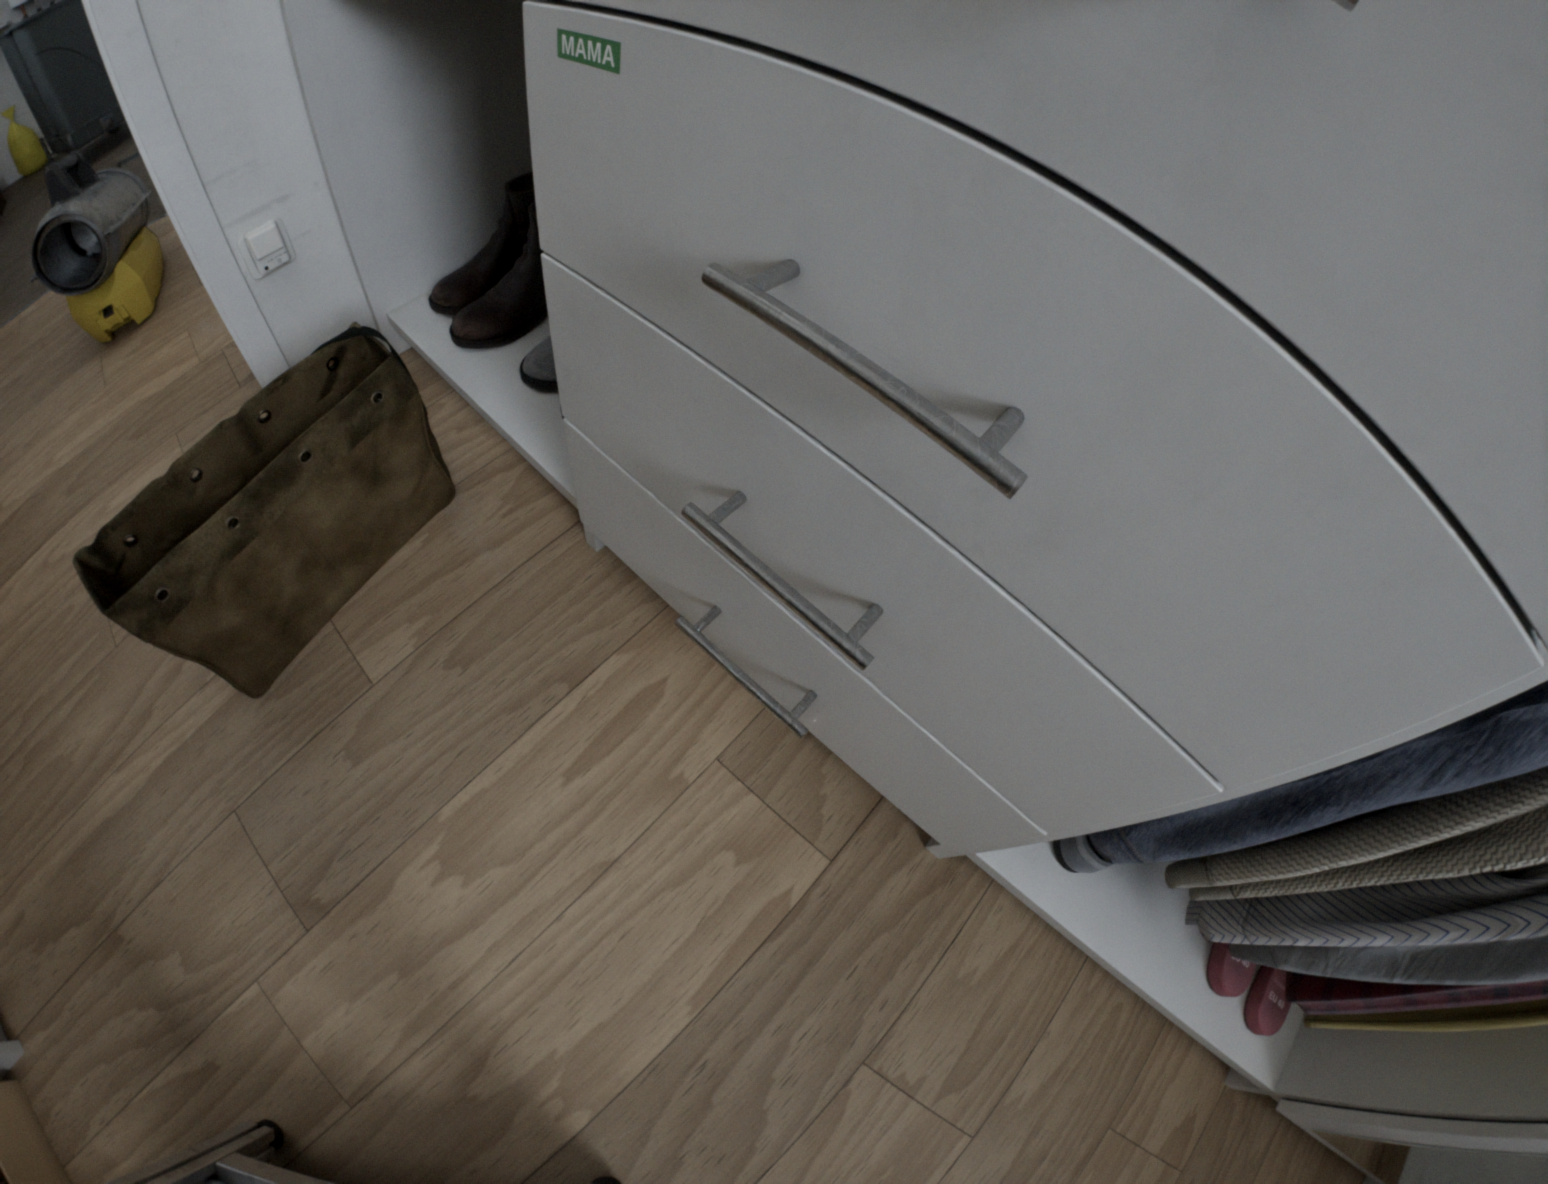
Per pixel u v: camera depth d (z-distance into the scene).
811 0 0.161
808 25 0.170
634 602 0.793
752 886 0.637
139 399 0.813
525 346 0.869
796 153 0.217
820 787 0.709
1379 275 0.103
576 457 0.598
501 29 0.641
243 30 0.391
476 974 0.532
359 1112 0.416
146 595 0.407
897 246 0.219
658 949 0.585
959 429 0.214
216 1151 0.274
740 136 0.227
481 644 0.726
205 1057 0.387
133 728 0.551
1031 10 0.123
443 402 0.914
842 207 0.222
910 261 0.220
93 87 1.185
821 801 0.701
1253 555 0.188
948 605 0.344
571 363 0.475
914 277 0.223
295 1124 0.384
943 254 0.208
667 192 0.278
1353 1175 0.421
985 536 0.290
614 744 0.695
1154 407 0.187
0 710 0.480
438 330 0.864
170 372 0.859
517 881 0.594
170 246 1.079
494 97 0.730
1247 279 0.135
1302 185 0.106
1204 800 0.305
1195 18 0.095
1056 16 0.120
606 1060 0.511
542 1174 0.428
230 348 0.912
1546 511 0.088
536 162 0.327
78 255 0.765
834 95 0.187
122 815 0.493
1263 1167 0.458
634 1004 0.549
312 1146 0.376
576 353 0.458
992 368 0.227
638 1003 0.550
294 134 0.557
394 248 0.799
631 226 0.314
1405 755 0.195
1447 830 0.187
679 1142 0.474
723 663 0.557
